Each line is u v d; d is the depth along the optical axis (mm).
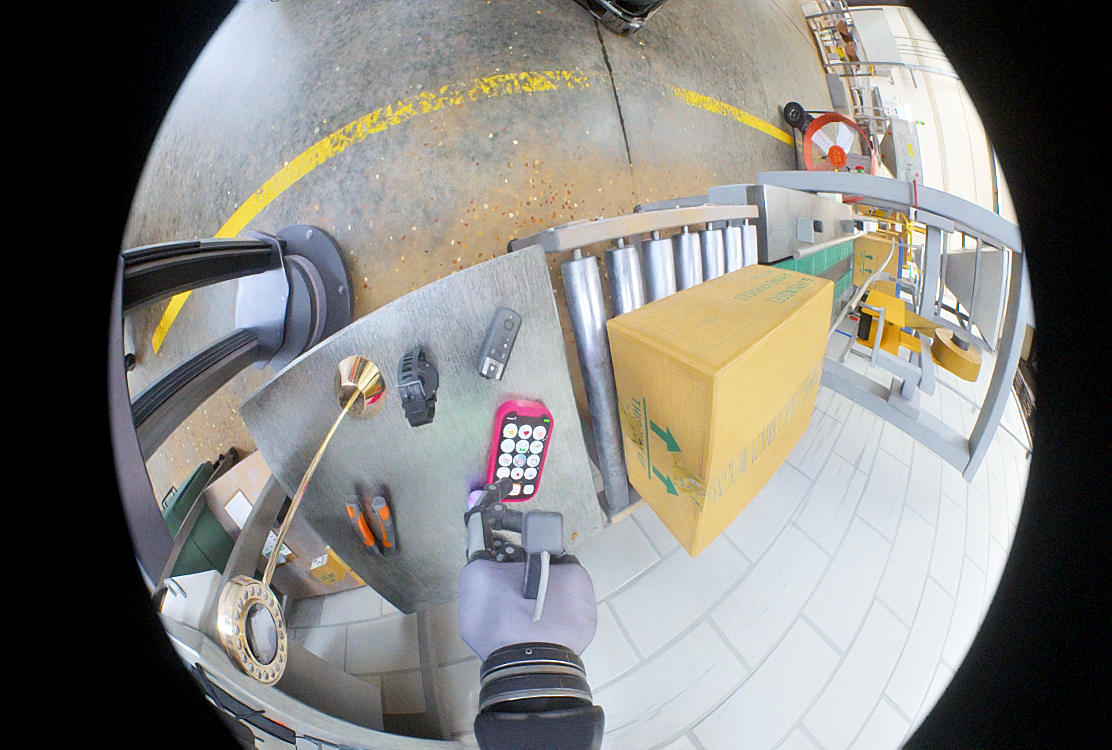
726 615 480
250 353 379
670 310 333
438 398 297
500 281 287
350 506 251
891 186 289
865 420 729
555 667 86
